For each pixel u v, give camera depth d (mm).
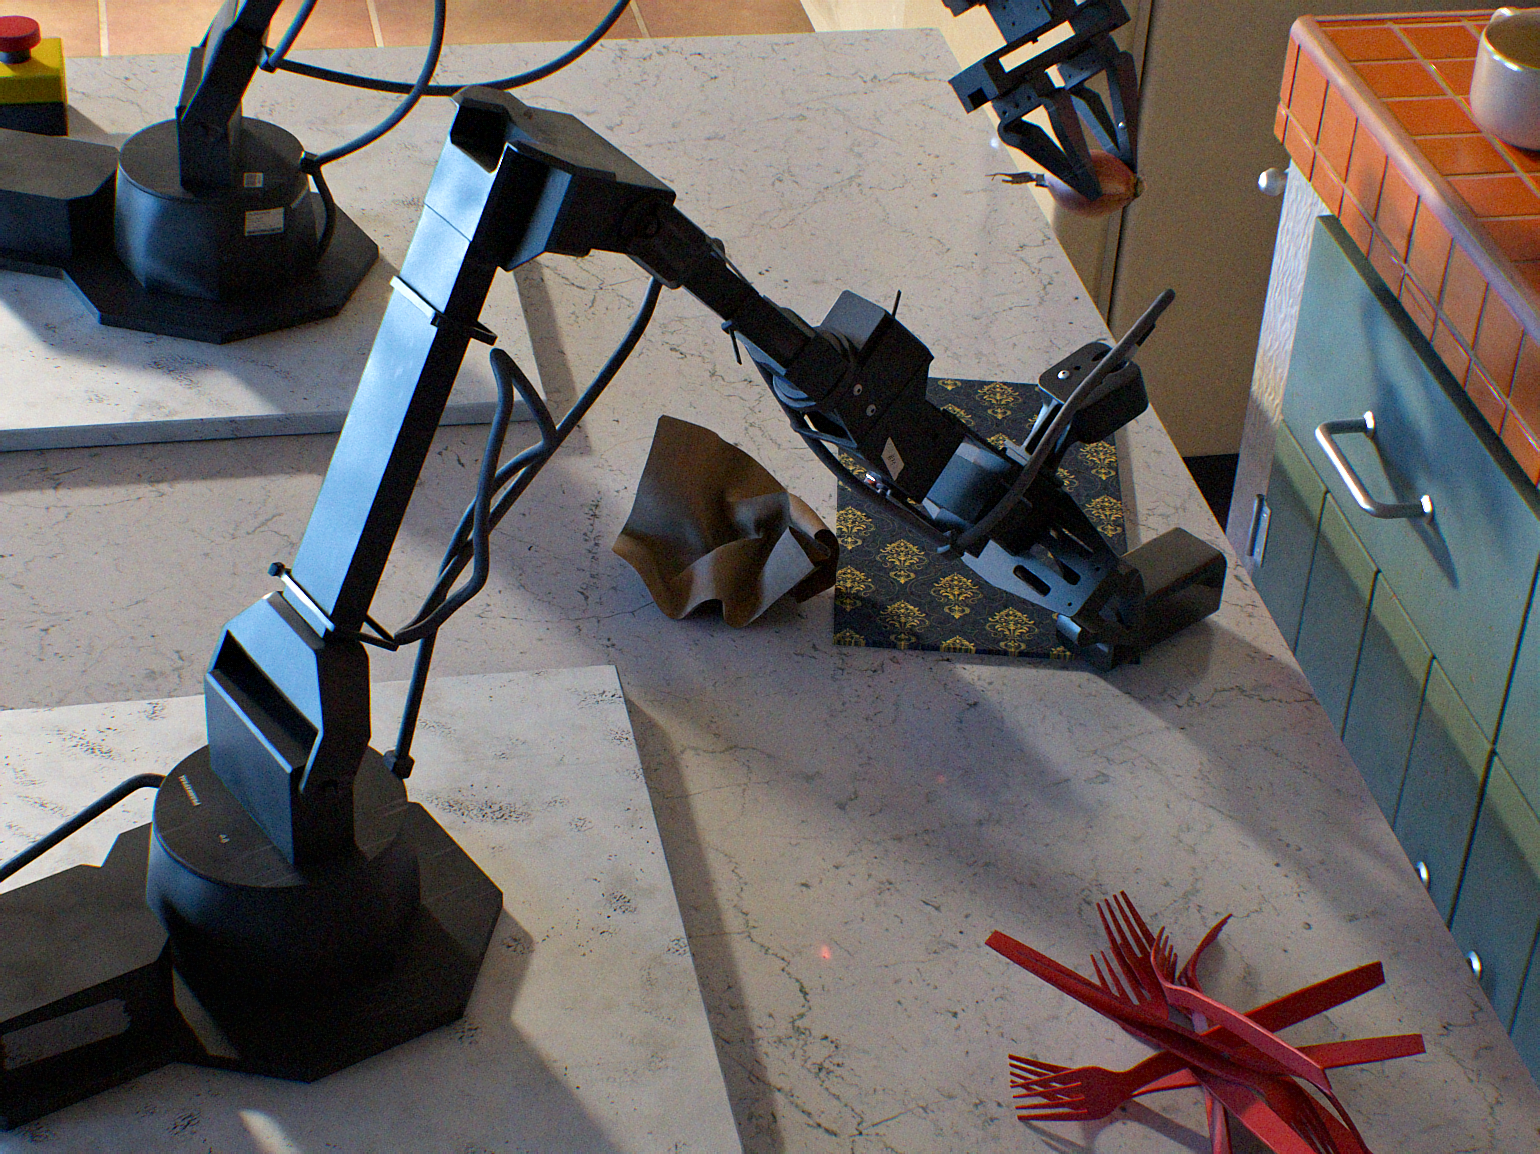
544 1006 1481
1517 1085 1498
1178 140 2876
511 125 1351
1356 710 1958
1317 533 2003
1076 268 2937
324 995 1463
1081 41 1949
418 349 1357
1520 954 1743
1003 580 1670
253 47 1942
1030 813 1651
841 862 1608
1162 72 2829
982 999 1527
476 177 1331
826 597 1808
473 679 1695
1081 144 1924
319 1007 1459
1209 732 1720
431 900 1527
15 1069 1395
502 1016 1474
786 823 1632
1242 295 2996
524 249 1336
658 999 1490
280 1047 1435
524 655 1743
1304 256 2044
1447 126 1871
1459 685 1798
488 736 1653
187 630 1744
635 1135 1413
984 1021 1514
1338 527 1965
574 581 1807
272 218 1993
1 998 1387
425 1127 1410
